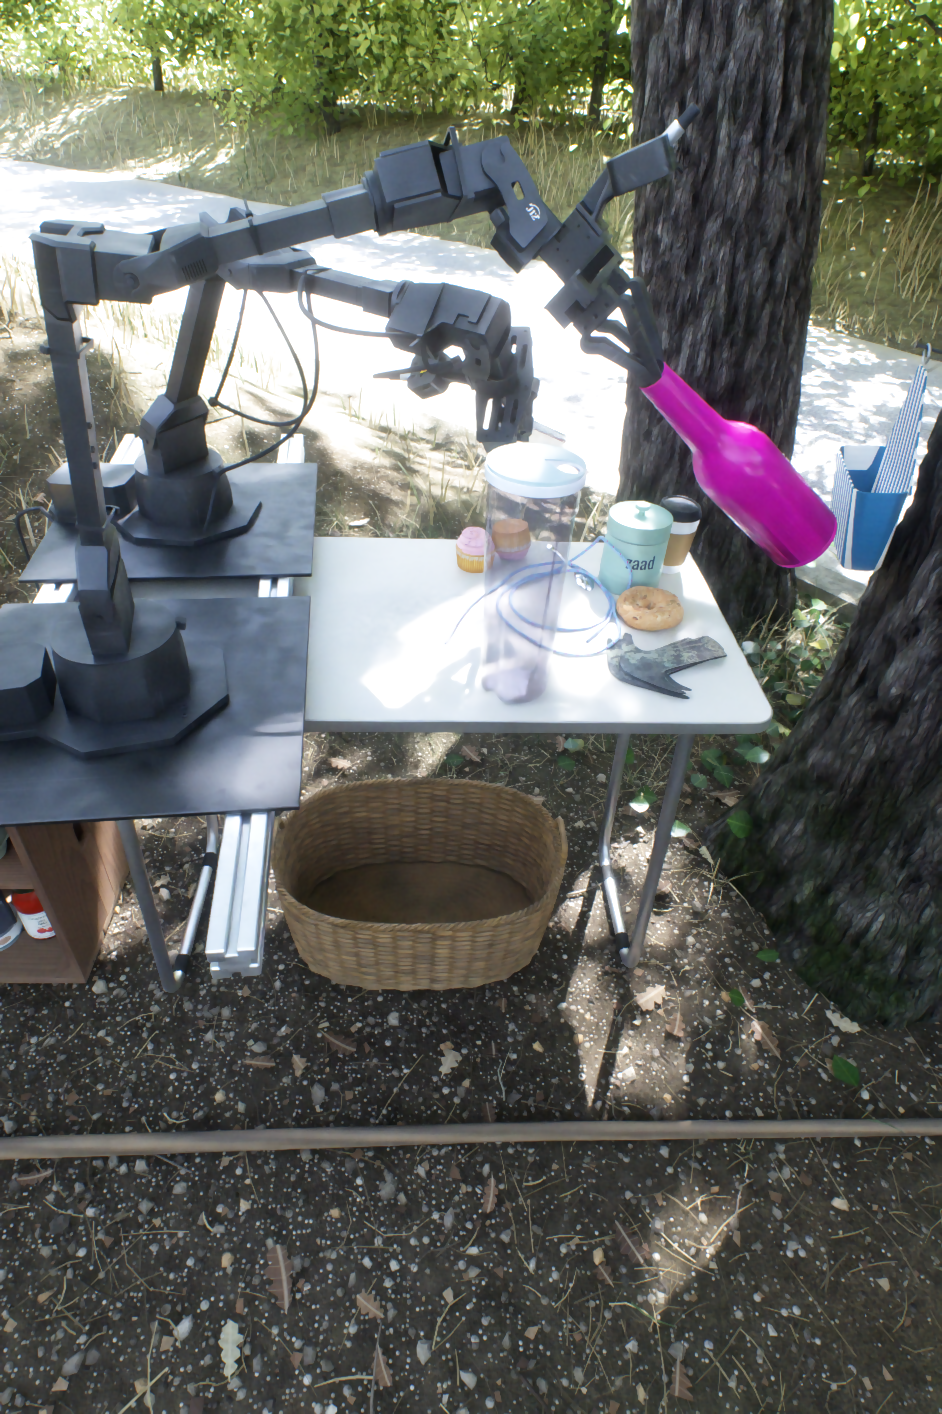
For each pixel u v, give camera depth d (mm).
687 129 1751
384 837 1590
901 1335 1061
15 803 748
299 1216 1139
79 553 744
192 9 9101
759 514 800
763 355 1898
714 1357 1034
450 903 1552
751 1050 1361
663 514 1145
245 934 657
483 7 7215
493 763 1872
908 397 1153
